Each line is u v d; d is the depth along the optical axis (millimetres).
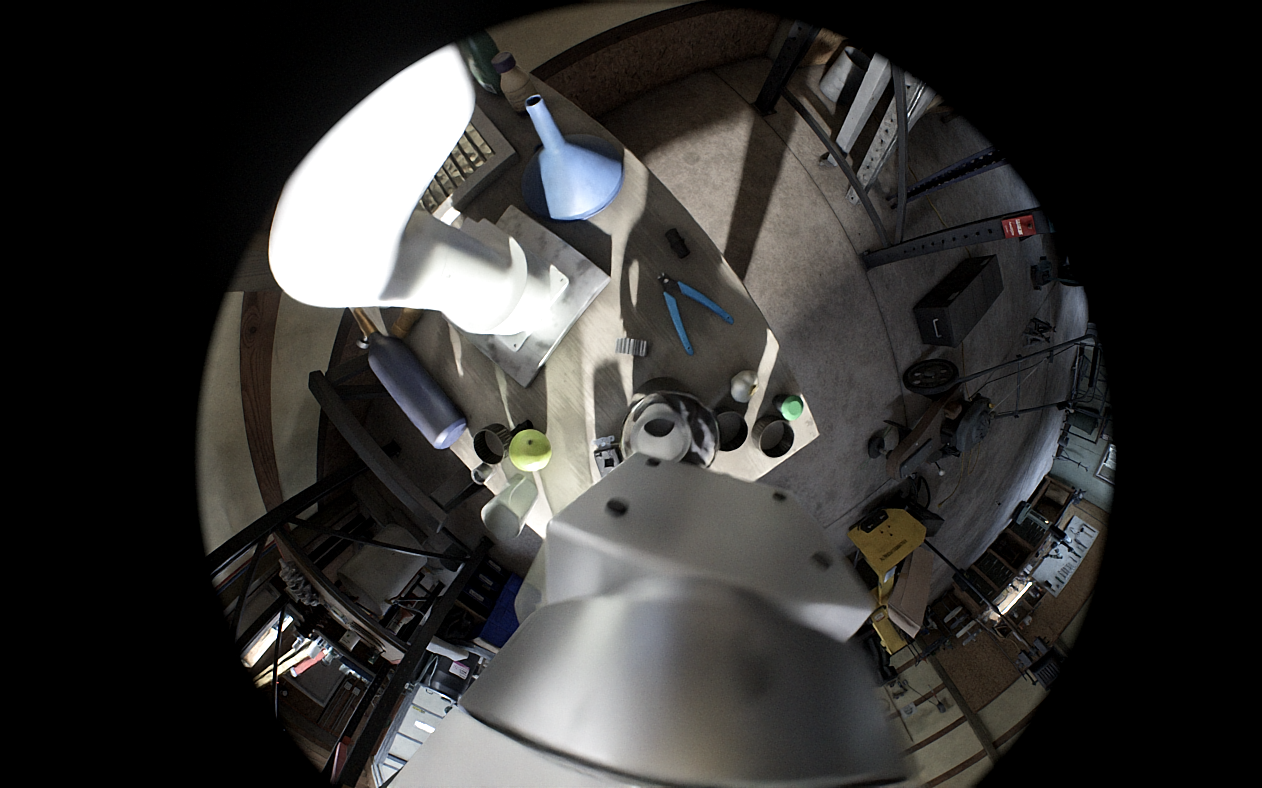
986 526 1966
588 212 229
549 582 55
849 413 1176
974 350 925
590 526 53
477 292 168
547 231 233
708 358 329
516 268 196
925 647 2576
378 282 76
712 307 291
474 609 1452
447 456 1241
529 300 229
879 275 828
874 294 880
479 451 354
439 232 97
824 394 1132
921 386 894
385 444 1185
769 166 635
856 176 515
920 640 2760
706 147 609
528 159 184
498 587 1509
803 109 358
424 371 291
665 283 278
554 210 216
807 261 845
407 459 1241
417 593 2017
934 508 1586
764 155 608
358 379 825
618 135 575
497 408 350
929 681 2076
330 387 368
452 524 1479
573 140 144
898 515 1243
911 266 769
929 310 768
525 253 195
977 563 2439
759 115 488
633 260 269
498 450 381
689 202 749
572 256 251
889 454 1079
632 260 269
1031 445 1319
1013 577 1595
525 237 233
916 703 1956
